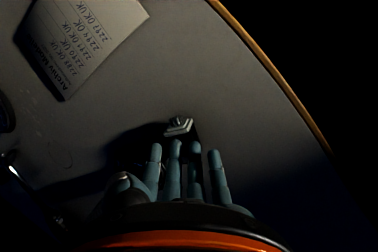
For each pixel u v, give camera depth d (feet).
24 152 1.382
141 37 0.842
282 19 3.017
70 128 1.149
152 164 0.621
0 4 0.903
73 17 0.838
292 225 1.119
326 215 1.039
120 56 0.897
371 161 3.648
